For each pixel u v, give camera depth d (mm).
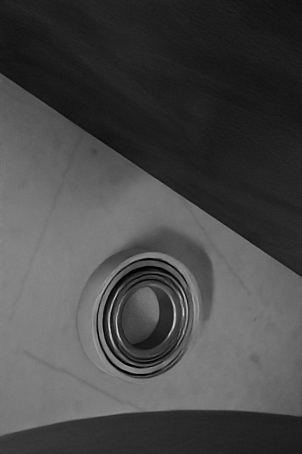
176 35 180
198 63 187
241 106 197
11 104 253
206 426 54
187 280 276
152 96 215
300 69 170
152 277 269
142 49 193
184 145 236
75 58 215
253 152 219
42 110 257
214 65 184
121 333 266
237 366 294
